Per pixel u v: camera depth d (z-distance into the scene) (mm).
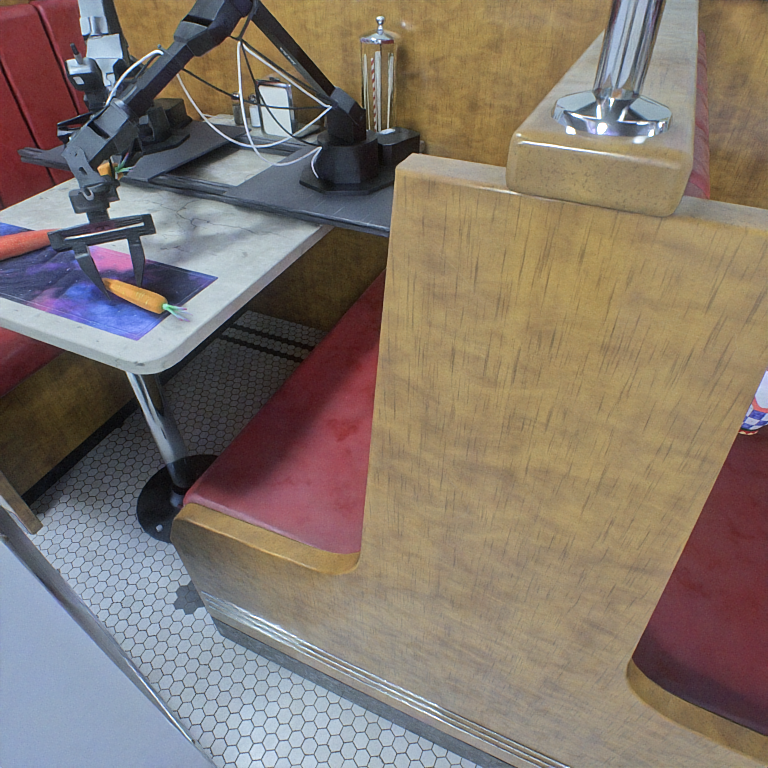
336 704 1089
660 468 380
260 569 833
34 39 1456
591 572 488
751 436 1007
